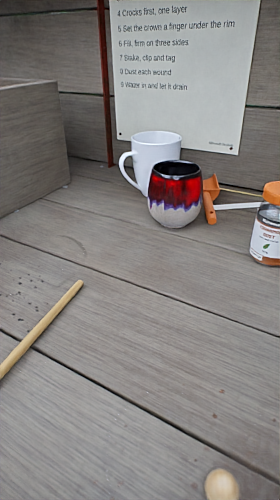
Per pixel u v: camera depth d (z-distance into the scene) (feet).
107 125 2.247
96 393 0.869
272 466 0.715
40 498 0.671
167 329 1.057
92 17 1.978
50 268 1.351
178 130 2.039
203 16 1.669
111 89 2.149
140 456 0.736
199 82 1.836
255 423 0.795
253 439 0.763
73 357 0.968
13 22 2.281
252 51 1.635
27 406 0.840
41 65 2.338
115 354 0.976
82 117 2.379
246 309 1.131
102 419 0.809
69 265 1.367
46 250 1.474
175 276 1.294
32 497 0.672
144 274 1.308
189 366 0.936
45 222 1.697
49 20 2.133
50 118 1.855
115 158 2.409
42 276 1.305
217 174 2.064
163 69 1.902
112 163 2.427
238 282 1.257
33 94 1.708
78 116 2.393
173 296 1.198
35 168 1.854
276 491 0.675
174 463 0.723
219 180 2.077
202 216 1.730
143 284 1.256
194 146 2.037
